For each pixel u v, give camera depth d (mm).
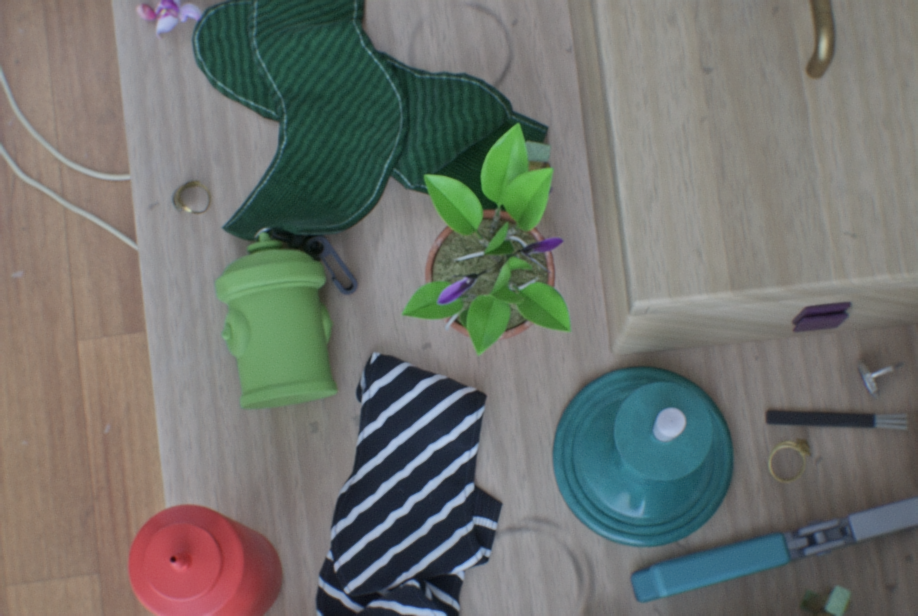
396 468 958
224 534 802
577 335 976
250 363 928
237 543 801
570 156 995
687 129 843
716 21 853
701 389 960
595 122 923
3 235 1770
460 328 919
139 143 1003
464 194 872
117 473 1722
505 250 848
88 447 1727
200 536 791
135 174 999
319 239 959
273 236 952
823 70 835
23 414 1735
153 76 1010
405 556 942
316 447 967
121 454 1725
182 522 793
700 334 929
